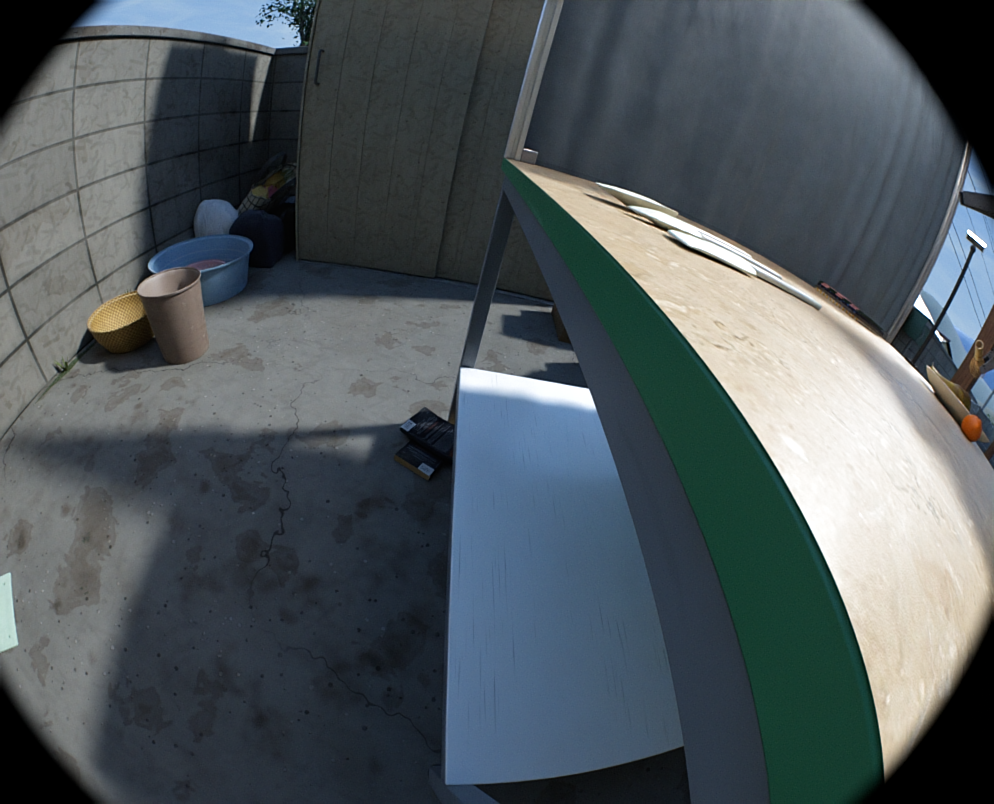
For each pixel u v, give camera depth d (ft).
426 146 4.494
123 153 2.591
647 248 0.563
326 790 1.151
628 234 0.625
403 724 1.571
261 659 1.627
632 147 1.959
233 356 3.525
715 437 0.229
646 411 0.375
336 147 4.428
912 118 1.054
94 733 0.744
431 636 2.029
